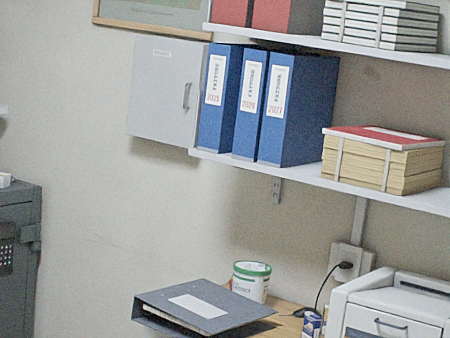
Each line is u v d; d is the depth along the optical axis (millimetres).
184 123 3246
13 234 3579
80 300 3690
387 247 2966
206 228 3335
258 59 2799
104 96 3536
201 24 3266
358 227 2993
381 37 2593
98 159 3577
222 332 2805
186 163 3358
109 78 3516
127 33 3453
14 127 3807
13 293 3667
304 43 2712
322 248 3093
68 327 3738
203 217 3338
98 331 3653
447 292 2756
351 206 3023
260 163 2831
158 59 3284
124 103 3487
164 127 3294
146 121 3334
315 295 3121
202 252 3353
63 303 3741
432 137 2855
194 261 3375
